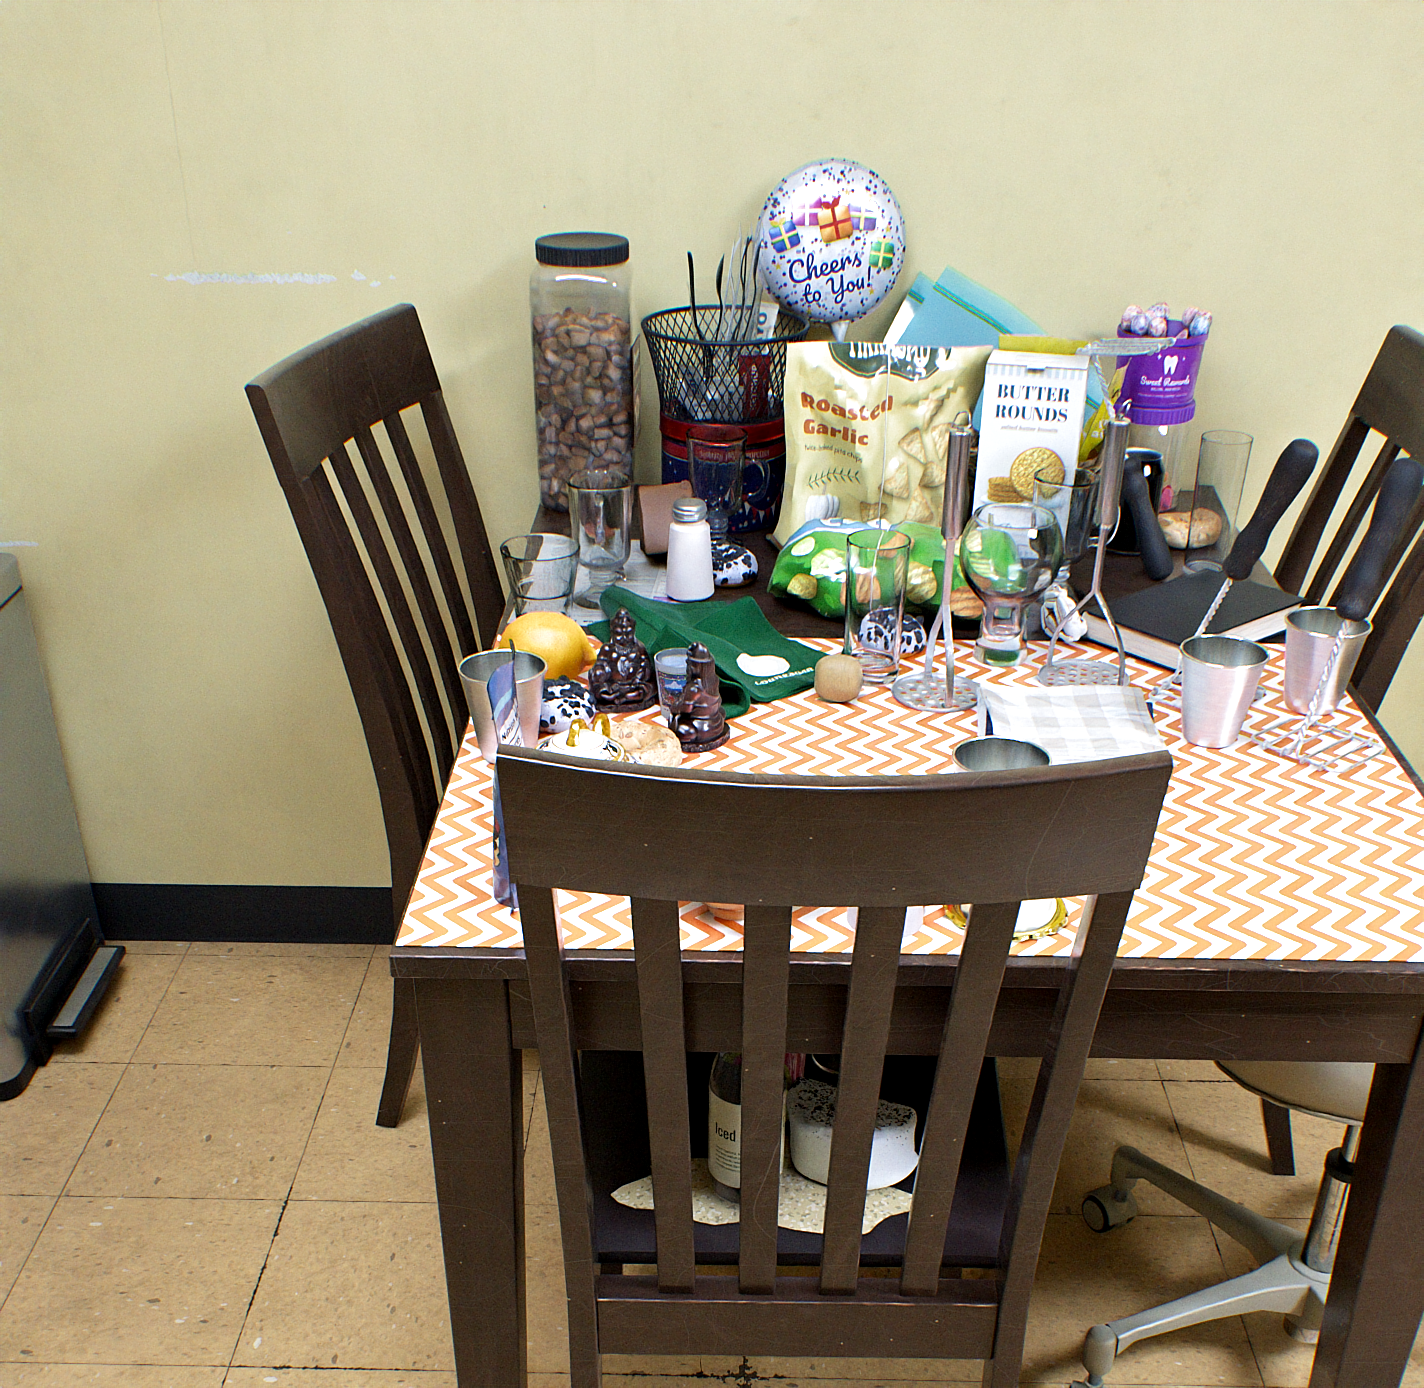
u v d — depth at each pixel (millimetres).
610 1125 1655
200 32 2083
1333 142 2121
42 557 2459
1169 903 1401
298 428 1914
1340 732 1667
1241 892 1417
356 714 2585
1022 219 2179
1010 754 1458
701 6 2055
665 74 2097
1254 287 2218
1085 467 2141
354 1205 2259
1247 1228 2005
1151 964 1327
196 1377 2001
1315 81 2085
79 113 2136
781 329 2261
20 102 2131
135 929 2807
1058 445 1970
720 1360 2027
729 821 1075
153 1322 2076
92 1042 2568
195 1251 2183
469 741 1655
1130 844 1115
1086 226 2182
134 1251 2182
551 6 2059
